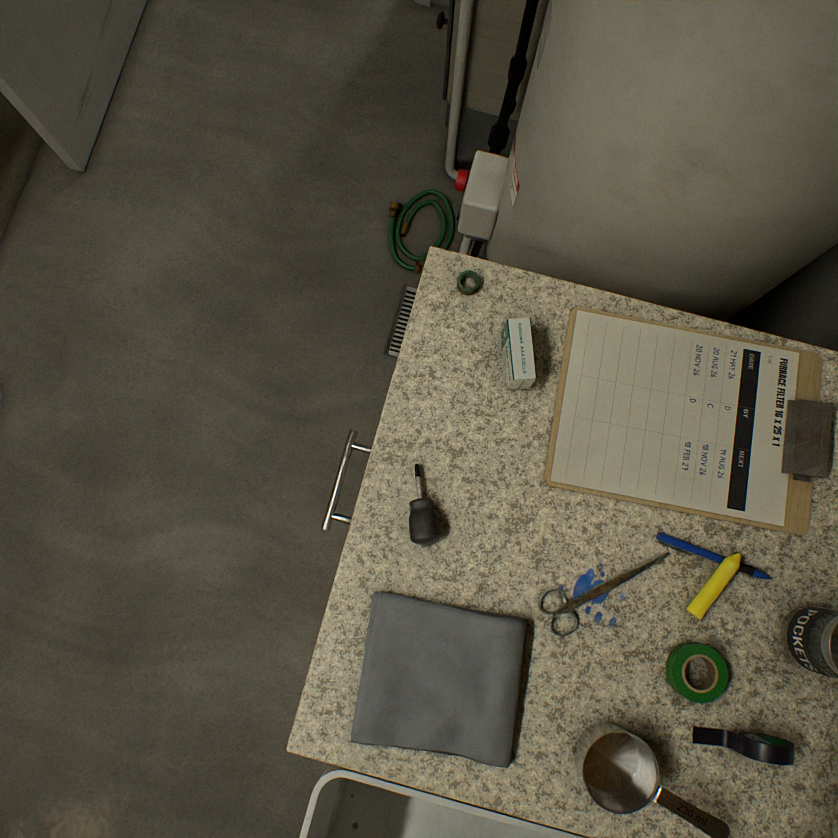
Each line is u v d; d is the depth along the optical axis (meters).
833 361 0.817
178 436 1.712
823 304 1.062
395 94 1.910
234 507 1.680
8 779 1.552
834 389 0.810
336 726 0.728
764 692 0.742
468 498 0.778
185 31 1.939
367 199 1.846
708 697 0.721
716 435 0.792
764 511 0.775
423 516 0.742
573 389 0.799
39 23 1.538
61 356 1.747
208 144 1.870
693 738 0.731
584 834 0.712
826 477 0.763
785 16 0.485
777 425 0.795
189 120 1.884
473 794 0.717
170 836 1.535
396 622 0.737
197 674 1.603
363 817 1.048
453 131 1.653
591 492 0.778
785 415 0.798
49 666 1.601
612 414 0.794
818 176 0.626
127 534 1.663
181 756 1.568
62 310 1.771
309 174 1.858
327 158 1.868
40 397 1.726
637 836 0.712
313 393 1.739
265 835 1.538
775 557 0.770
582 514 0.776
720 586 0.741
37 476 1.687
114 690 1.593
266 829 1.541
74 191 1.837
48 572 1.643
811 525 0.778
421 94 1.911
